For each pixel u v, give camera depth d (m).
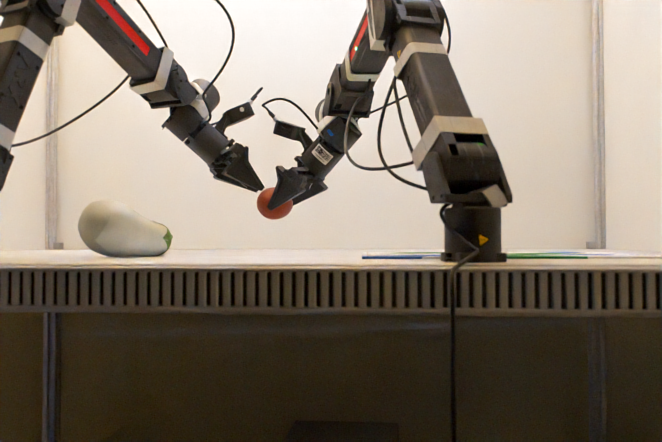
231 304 0.668
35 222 1.619
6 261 0.773
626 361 1.624
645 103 1.280
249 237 1.633
